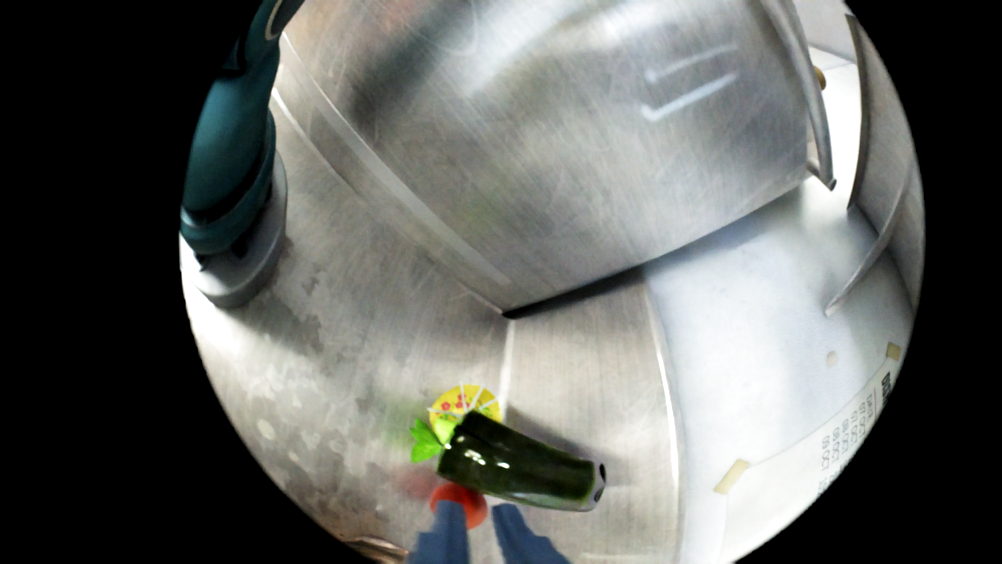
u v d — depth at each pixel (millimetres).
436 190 206
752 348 177
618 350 238
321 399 88
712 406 166
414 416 159
